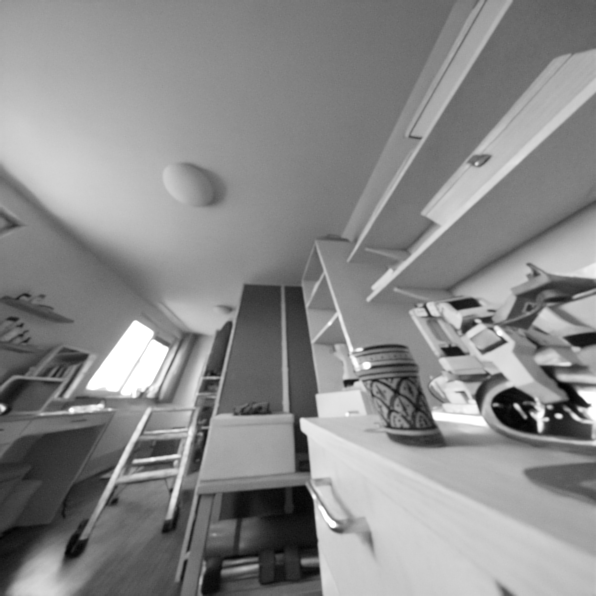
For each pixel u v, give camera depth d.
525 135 0.307
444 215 0.440
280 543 0.730
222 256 1.844
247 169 1.154
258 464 0.775
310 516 0.807
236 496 0.939
